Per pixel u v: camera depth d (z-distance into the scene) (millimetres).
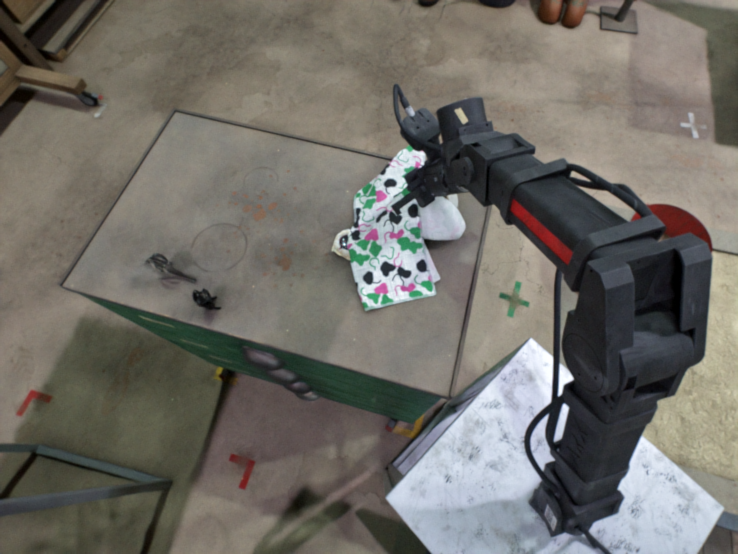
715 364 1548
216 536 1302
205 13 2346
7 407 1461
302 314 718
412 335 703
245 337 701
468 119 512
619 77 2145
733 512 1334
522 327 1587
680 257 287
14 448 1296
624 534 564
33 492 1352
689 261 285
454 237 756
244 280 744
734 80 2137
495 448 608
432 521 570
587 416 367
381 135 1980
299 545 1293
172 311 720
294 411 1457
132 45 2235
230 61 2187
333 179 837
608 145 1958
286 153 864
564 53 2219
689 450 1427
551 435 430
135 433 1426
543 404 634
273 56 2203
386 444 1414
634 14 2334
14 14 1928
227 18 2329
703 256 287
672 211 1543
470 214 804
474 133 508
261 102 2066
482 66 2176
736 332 1609
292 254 766
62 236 1746
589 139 1973
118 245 773
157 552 1284
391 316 717
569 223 335
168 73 2148
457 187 559
